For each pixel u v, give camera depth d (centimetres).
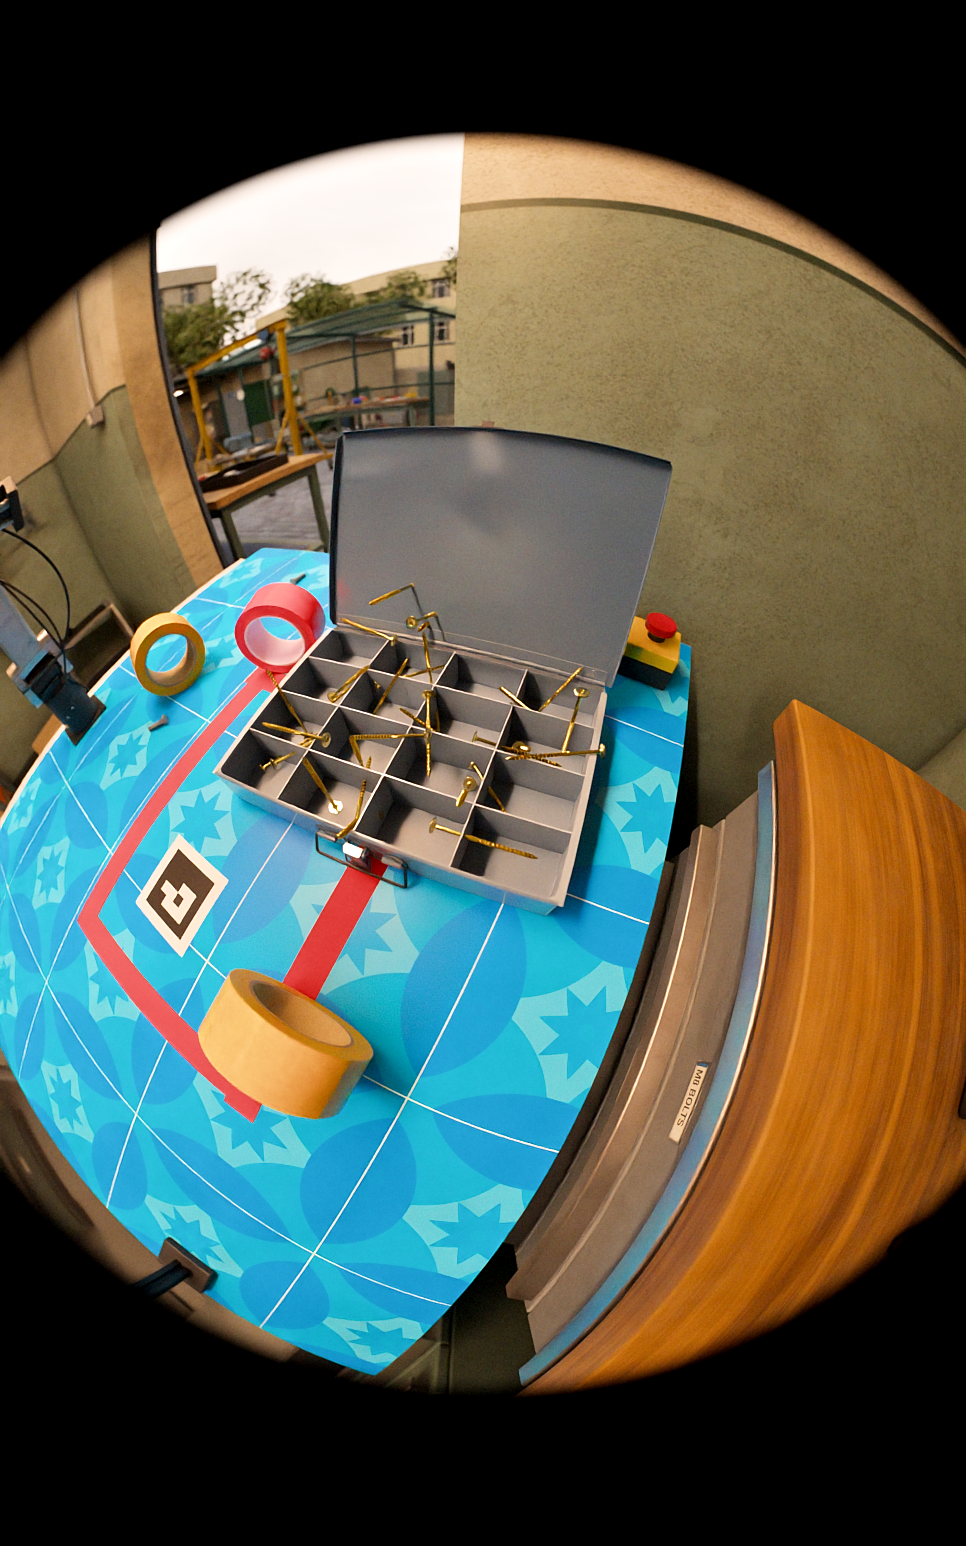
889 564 26.7
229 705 41.3
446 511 32.2
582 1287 8.4
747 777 71.4
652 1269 5.7
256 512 292.5
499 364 30.7
